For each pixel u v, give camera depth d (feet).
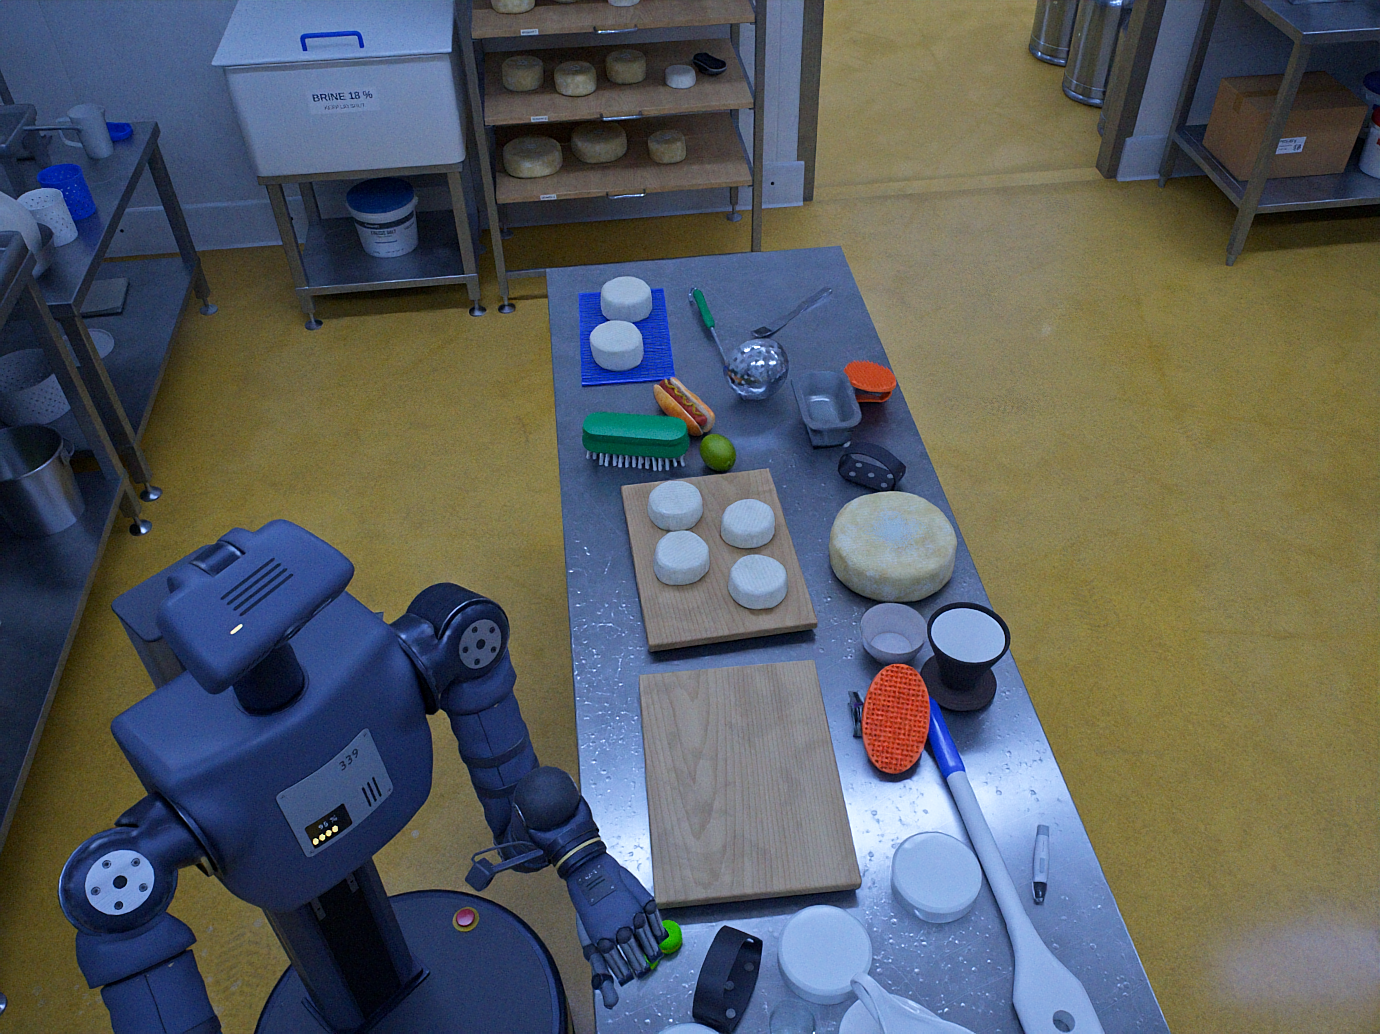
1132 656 9.433
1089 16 16.180
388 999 6.491
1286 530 10.480
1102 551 10.302
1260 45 14.313
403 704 4.446
